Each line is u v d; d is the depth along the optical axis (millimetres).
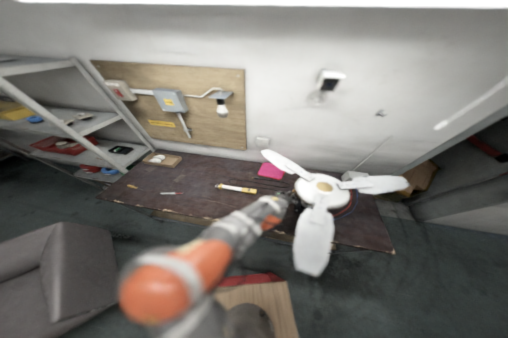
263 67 658
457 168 1436
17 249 859
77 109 1085
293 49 585
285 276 1308
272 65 645
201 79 739
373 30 502
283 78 681
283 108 810
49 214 1684
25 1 610
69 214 1690
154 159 1169
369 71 601
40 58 758
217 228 397
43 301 831
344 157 1048
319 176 747
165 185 1053
